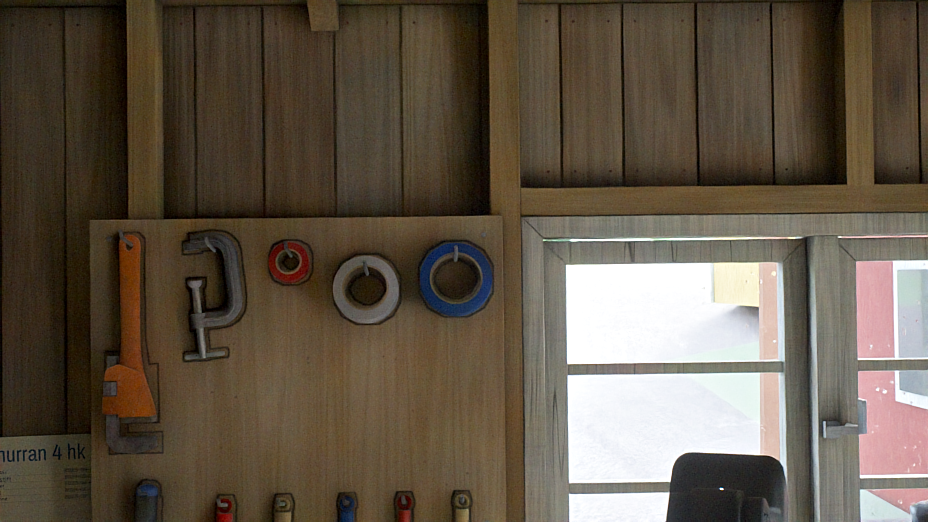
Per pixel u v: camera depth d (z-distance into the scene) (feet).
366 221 5.762
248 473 5.726
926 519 4.634
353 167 5.968
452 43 5.996
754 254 6.034
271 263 5.659
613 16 6.015
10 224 5.915
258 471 5.727
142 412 5.602
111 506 5.706
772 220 5.861
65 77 5.974
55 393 5.906
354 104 5.974
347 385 5.745
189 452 5.720
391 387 5.750
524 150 5.986
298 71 5.973
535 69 5.995
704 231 5.852
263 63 6.000
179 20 5.962
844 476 6.025
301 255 5.671
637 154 6.006
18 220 5.917
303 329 5.745
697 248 6.028
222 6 5.967
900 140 6.043
